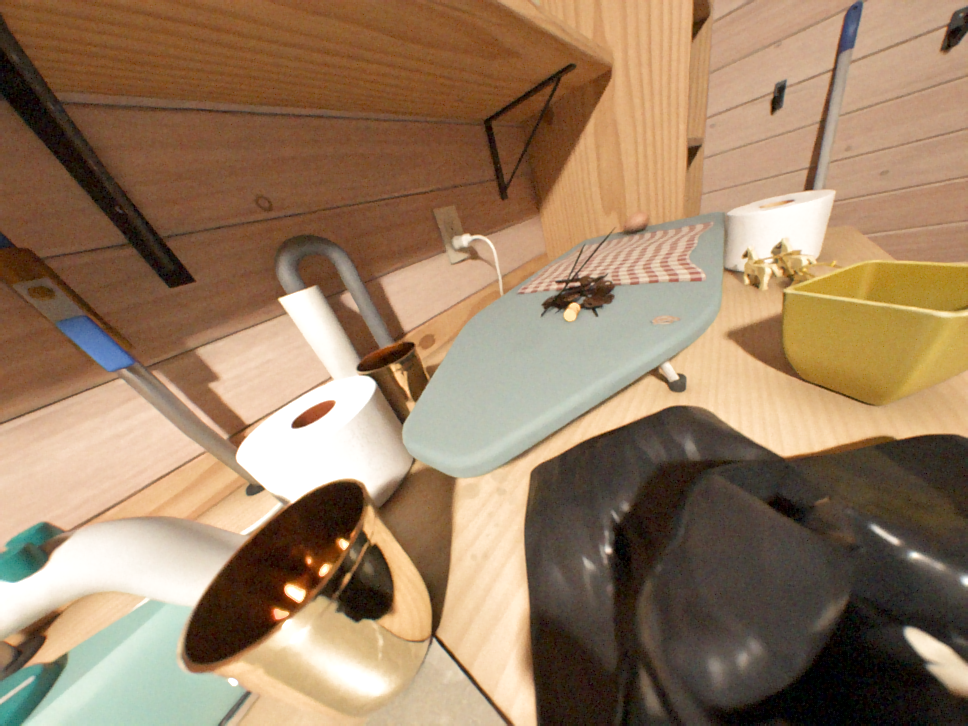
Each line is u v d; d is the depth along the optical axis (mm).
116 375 286
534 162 815
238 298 352
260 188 359
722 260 345
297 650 101
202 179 319
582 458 211
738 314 372
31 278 223
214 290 335
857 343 193
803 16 750
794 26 765
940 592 92
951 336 156
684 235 489
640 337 235
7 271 216
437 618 172
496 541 203
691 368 305
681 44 544
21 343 244
